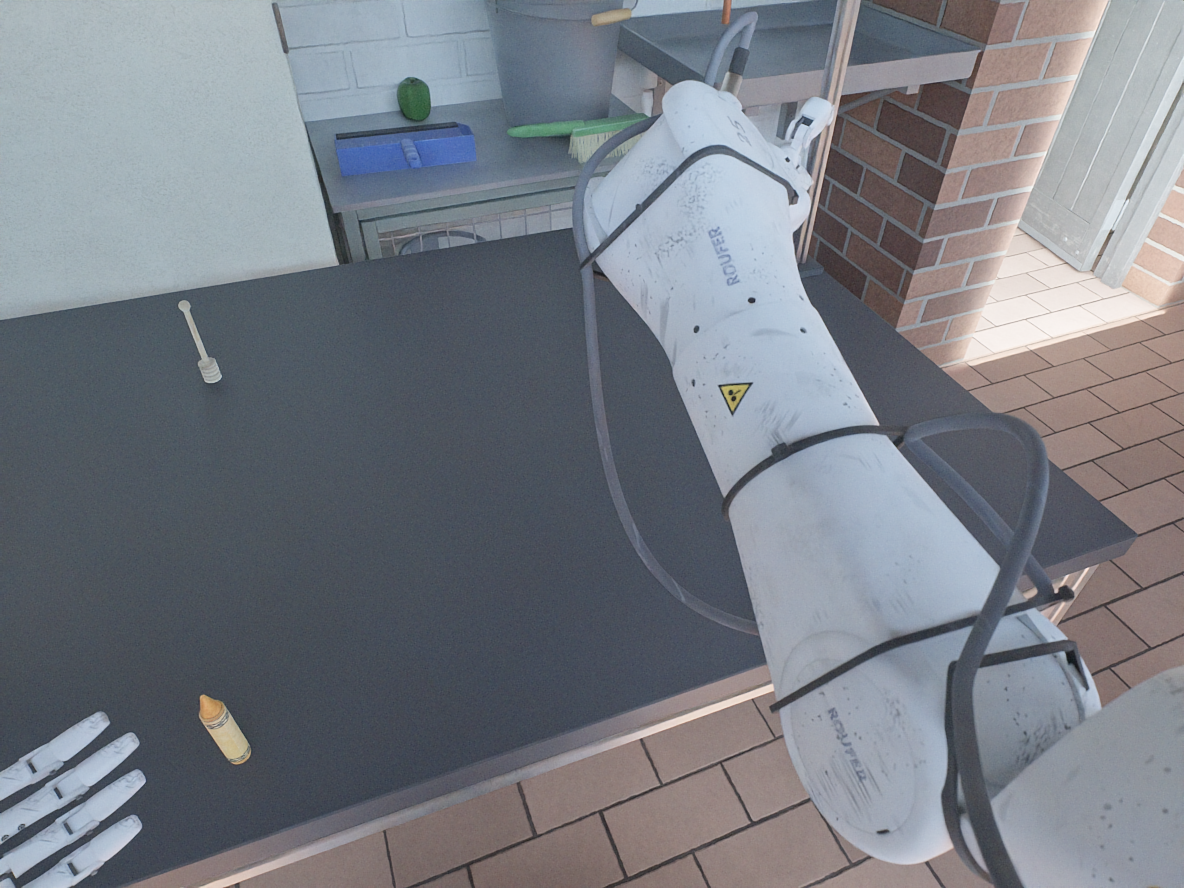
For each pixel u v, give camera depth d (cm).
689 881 116.9
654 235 39.7
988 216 185.9
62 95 98.0
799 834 122.1
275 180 114.0
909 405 91.7
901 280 193.2
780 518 32.4
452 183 134.7
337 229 171.0
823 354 35.4
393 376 95.3
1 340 100.6
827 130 102.1
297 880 116.7
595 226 43.1
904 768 26.6
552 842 121.0
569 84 143.9
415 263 116.7
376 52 154.4
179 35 98.7
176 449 85.0
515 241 122.2
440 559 73.6
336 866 118.2
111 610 69.0
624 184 42.2
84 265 111.4
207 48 100.7
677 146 39.6
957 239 186.9
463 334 102.4
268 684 63.6
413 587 71.1
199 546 74.6
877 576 29.2
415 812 62.2
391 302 108.3
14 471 82.3
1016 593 30.8
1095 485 181.7
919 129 175.8
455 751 59.4
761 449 33.8
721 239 37.5
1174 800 19.5
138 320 104.4
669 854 119.8
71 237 108.5
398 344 100.6
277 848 56.2
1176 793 19.5
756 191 38.9
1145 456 189.4
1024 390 209.0
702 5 173.0
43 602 69.6
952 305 202.2
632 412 90.4
